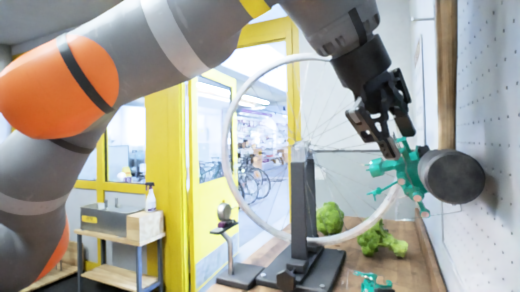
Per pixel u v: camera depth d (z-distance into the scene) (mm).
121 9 362
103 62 349
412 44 1567
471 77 371
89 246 2992
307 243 946
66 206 3165
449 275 655
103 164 2897
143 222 2265
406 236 1247
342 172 1886
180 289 2438
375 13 362
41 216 491
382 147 413
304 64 2005
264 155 13325
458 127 456
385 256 1043
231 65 3572
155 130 2590
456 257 495
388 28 1780
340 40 368
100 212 2474
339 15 349
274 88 5010
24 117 347
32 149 455
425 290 801
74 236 3100
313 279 842
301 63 2014
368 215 1814
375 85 404
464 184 290
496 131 287
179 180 2456
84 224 2563
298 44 2038
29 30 3166
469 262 406
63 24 3037
